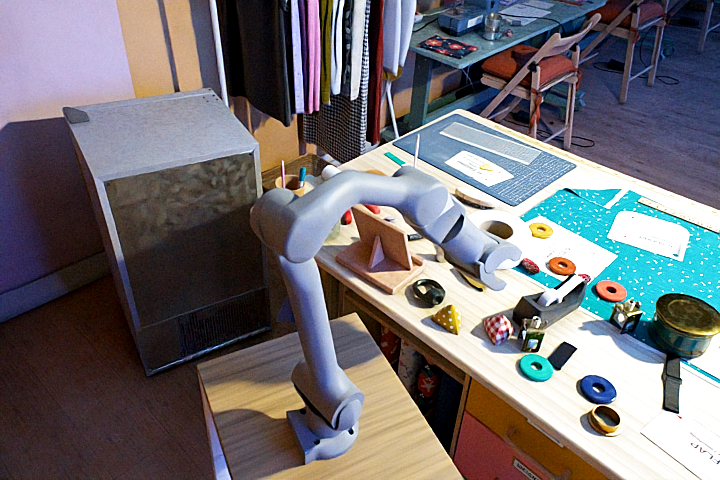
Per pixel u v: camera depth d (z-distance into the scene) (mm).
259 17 2202
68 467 1927
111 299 2503
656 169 3558
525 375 1110
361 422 1005
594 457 993
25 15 1977
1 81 2012
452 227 905
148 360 2136
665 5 4236
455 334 1184
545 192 1618
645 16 4106
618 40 4952
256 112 2812
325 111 2846
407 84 3574
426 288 1287
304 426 964
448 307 1182
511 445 1206
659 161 3634
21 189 2208
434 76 3830
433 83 3858
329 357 845
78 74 2163
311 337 800
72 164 2294
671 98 4348
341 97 2752
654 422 1051
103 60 2202
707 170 3566
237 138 1885
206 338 2220
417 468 946
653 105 4251
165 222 1857
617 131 3929
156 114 1979
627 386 1109
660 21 4272
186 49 2411
